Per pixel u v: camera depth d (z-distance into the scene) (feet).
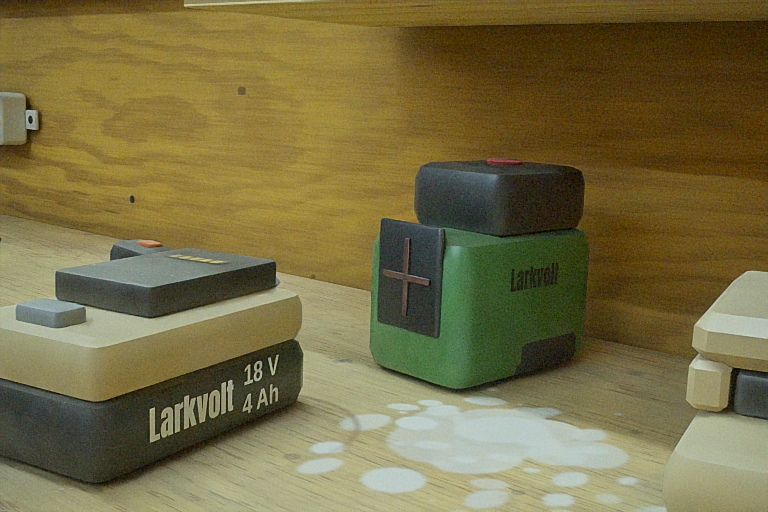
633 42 1.740
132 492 1.062
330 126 2.235
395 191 2.130
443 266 1.425
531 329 1.527
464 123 1.994
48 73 2.966
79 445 1.054
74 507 1.020
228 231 2.503
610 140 1.788
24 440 1.099
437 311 1.433
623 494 1.107
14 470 1.110
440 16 1.673
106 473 1.066
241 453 1.187
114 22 2.725
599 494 1.104
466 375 1.443
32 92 3.035
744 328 0.853
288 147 2.330
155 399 1.116
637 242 1.774
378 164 2.154
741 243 1.652
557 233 1.567
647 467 1.191
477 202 1.476
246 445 1.214
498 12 1.548
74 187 2.938
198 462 1.154
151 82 2.645
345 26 2.175
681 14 1.469
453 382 1.447
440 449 1.225
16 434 1.104
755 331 0.848
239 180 2.455
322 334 1.779
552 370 1.600
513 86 1.910
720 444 0.798
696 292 1.712
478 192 1.472
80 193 2.920
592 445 1.260
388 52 2.103
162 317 1.160
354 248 2.226
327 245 2.280
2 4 3.095
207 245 2.563
